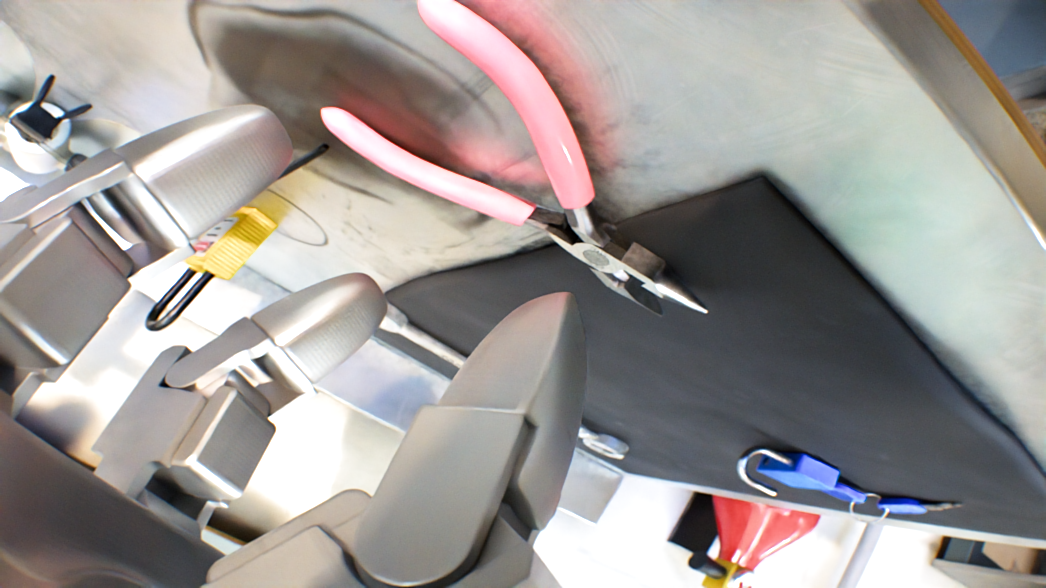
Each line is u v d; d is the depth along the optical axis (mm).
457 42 126
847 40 95
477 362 92
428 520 71
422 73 156
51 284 97
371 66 161
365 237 289
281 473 481
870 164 117
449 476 75
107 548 86
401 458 79
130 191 112
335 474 499
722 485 430
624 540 611
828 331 176
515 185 188
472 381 89
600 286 219
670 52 115
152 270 121
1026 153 111
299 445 490
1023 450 185
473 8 127
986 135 102
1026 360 147
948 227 121
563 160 148
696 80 119
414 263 292
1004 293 130
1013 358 149
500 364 90
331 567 69
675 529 636
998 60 430
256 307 464
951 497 255
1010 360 151
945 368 170
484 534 70
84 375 427
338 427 506
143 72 227
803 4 93
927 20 99
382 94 172
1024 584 722
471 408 84
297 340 152
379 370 500
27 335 93
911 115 102
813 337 183
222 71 200
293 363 154
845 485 309
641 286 196
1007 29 402
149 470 124
